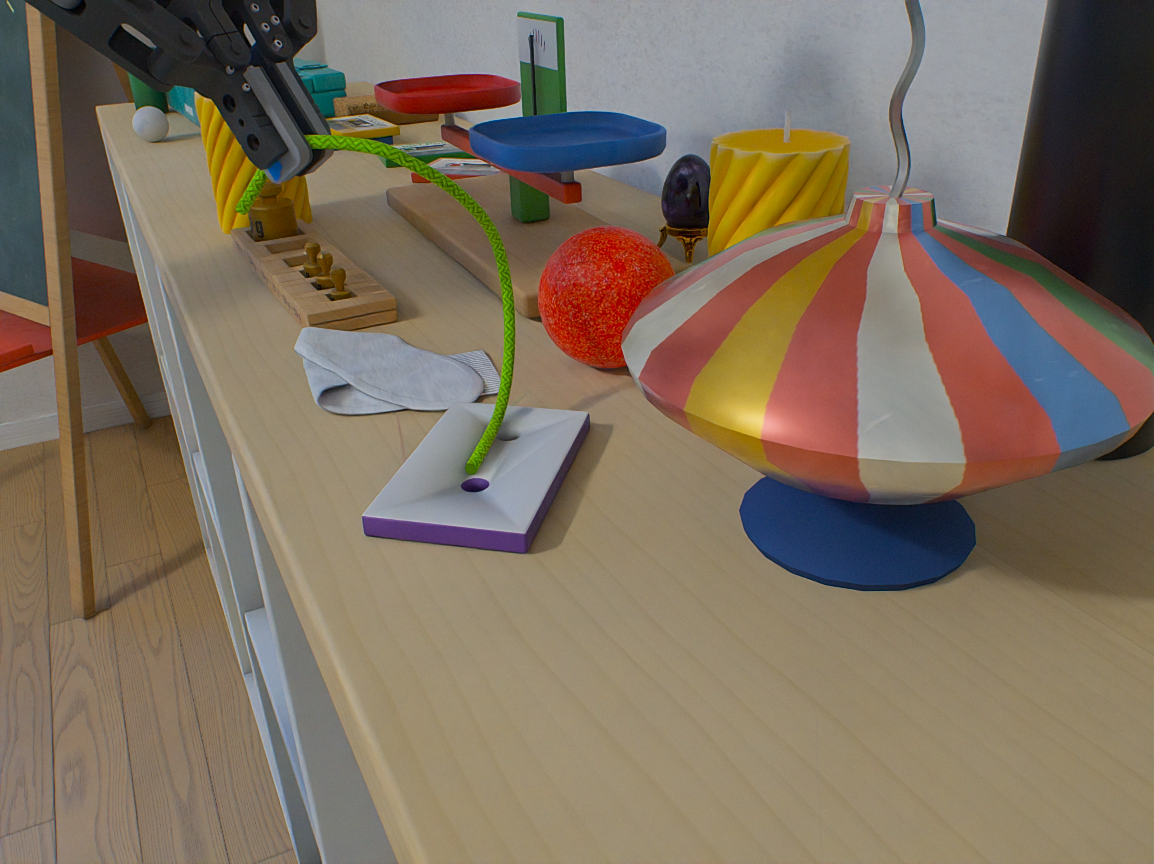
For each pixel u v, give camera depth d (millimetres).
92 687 1481
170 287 646
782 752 262
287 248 670
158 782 1309
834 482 273
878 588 323
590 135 586
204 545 1696
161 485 2027
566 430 413
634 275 452
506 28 1035
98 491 2012
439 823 245
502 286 427
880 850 234
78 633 1598
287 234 679
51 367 2174
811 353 269
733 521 365
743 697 282
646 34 794
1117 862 229
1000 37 499
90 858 1204
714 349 285
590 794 252
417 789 255
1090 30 336
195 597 1677
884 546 329
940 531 338
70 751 1365
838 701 279
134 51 345
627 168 874
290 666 535
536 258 604
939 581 328
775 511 352
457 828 243
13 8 1373
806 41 628
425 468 387
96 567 1767
